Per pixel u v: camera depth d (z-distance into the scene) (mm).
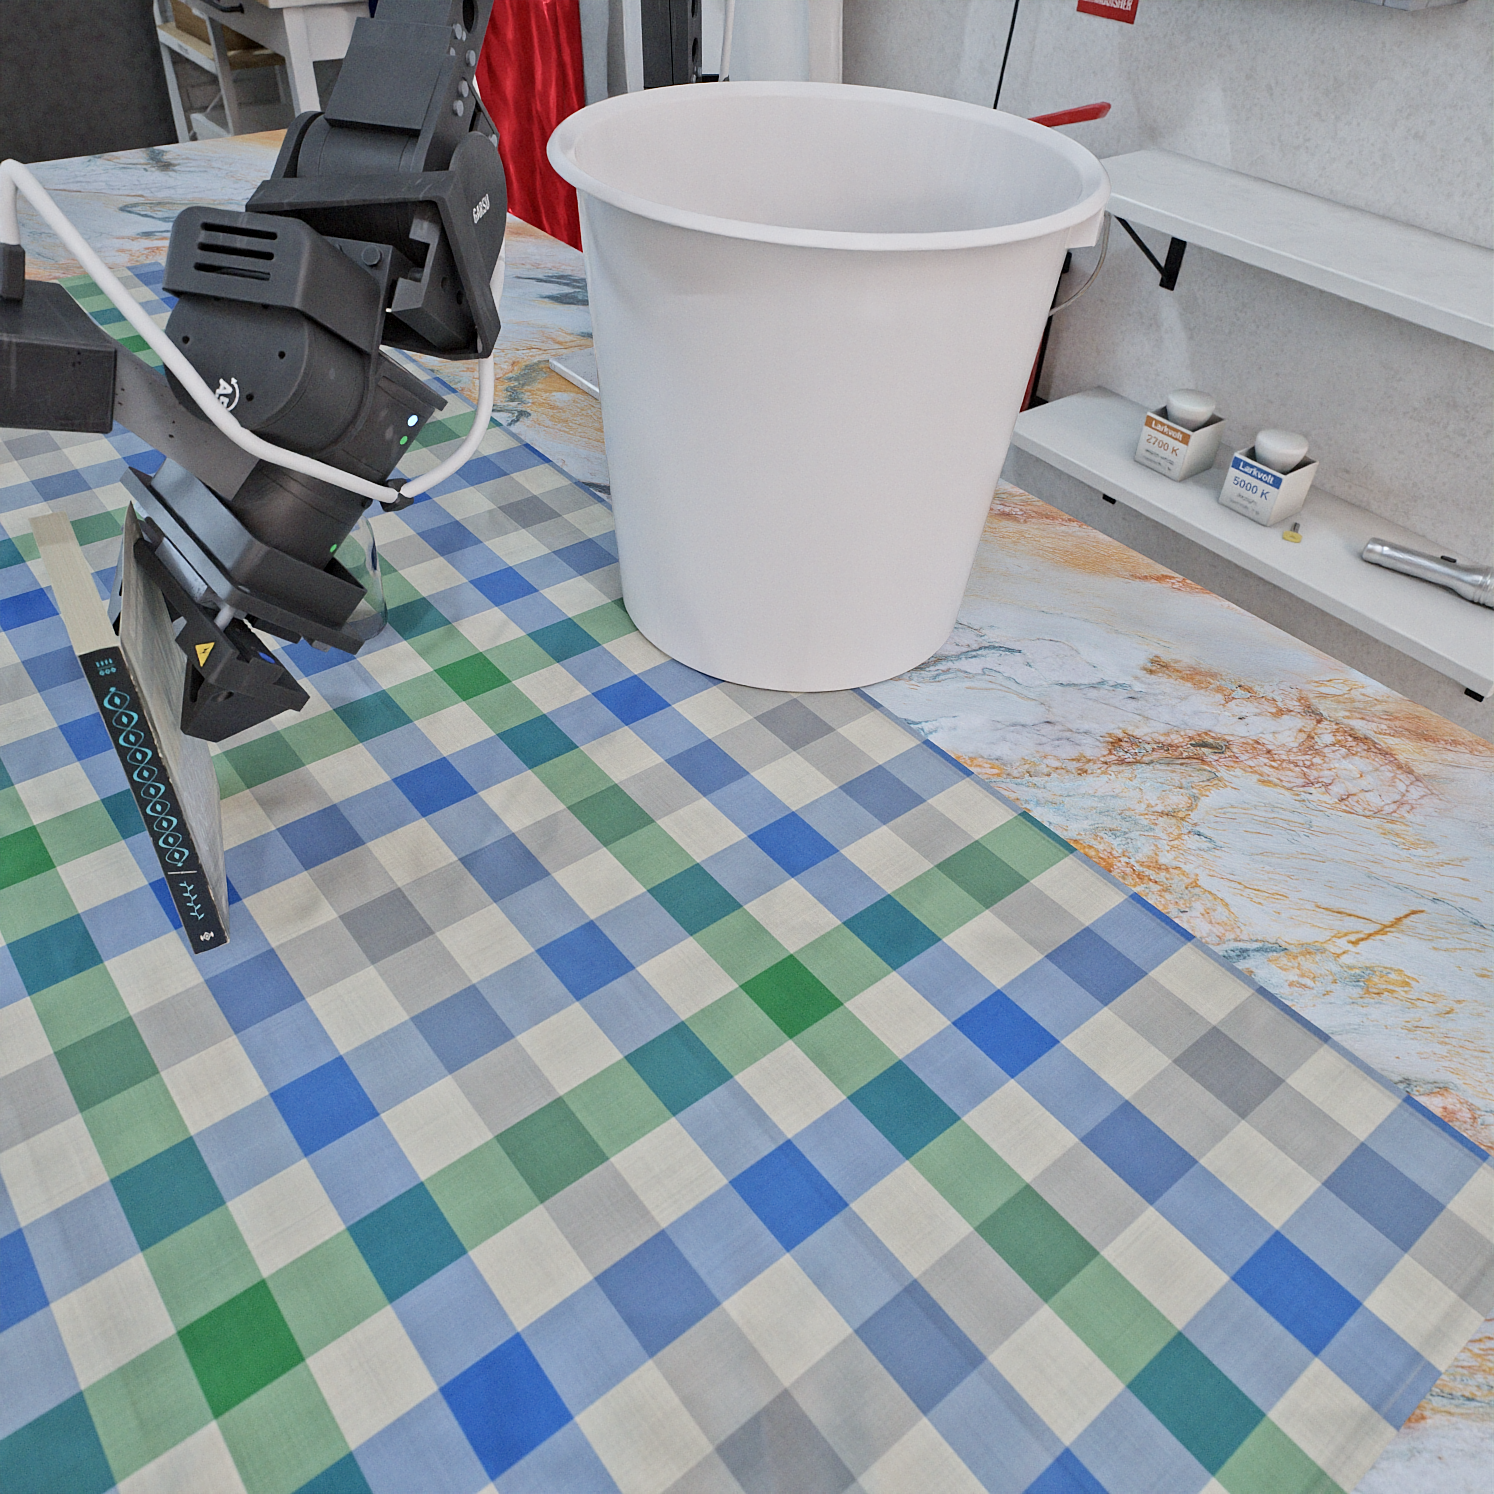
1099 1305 433
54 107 2022
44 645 699
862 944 555
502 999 523
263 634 716
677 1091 493
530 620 738
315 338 429
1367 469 1577
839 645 670
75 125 2050
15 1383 398
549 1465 387
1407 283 1267
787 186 730
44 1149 462
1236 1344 425
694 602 668
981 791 638
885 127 705
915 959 550
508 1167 464
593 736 658
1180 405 1592
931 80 1904
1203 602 786
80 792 609
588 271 607
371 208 480
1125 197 1457
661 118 676
